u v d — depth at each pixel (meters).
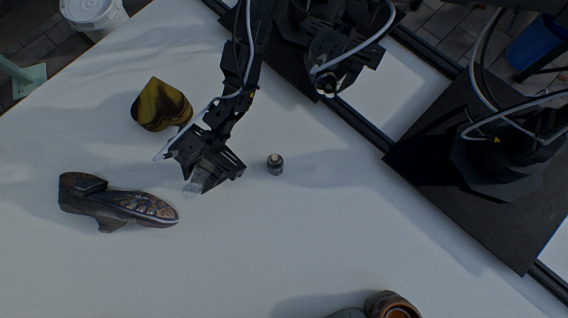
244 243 0.690
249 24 0.452
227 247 0.688
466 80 0.753
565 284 0.617
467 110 0.706
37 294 0.671
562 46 1.354
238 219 0.706
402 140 0.712
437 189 0.676
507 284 0.648
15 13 1.872
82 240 0.703
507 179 0.641
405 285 0.654
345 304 0.647
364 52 0.478
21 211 0.727
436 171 0.688
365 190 0.717
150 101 0.723
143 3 1.871
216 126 0.523
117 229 0.708
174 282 0.670
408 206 0.703
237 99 0.495
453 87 0.748
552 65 1.660
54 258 0.693
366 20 0.438
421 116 0.728
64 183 0.644
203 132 0.522
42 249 0.700
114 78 0.827
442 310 0.638
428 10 1.791
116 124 0.787
